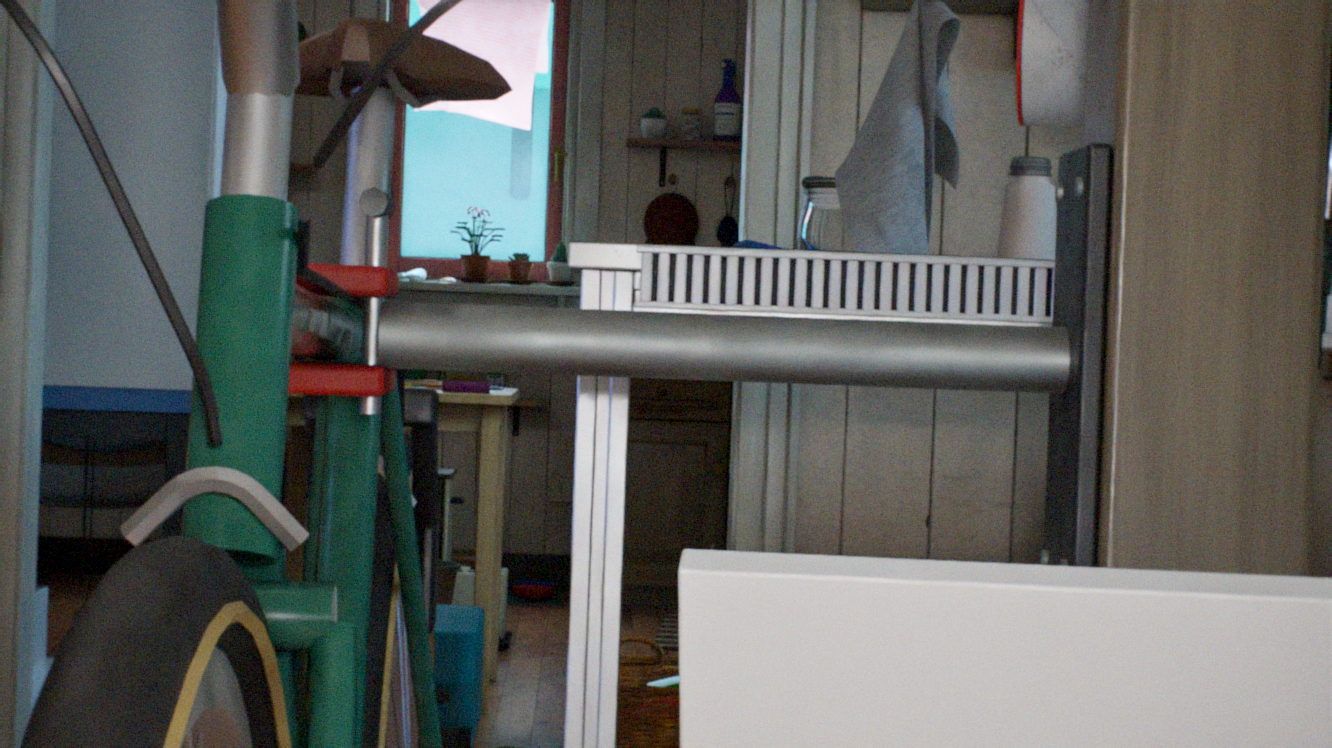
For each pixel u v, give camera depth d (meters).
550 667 7.304
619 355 1.425
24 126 3.793
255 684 1.085
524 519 9.429
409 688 2.244
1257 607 0.994
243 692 1.081
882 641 1.016
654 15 9.417
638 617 8.668
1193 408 1.396
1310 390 1.398
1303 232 1.396
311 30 9.391
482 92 1.781
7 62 3.793
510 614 8.612
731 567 1.012
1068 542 1.412
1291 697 1.008
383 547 1.793
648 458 9.003
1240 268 1.396
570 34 9.487
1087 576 1.005
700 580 1.012
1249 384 1.397
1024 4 2.303
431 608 1.850
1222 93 1.394
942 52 2.660
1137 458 1.396
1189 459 1.396
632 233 9.425
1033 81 2.299
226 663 1.029
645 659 6.092
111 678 0.812
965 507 3.843
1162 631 1.002
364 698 1.632
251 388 1.105
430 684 1.835
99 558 9.380
